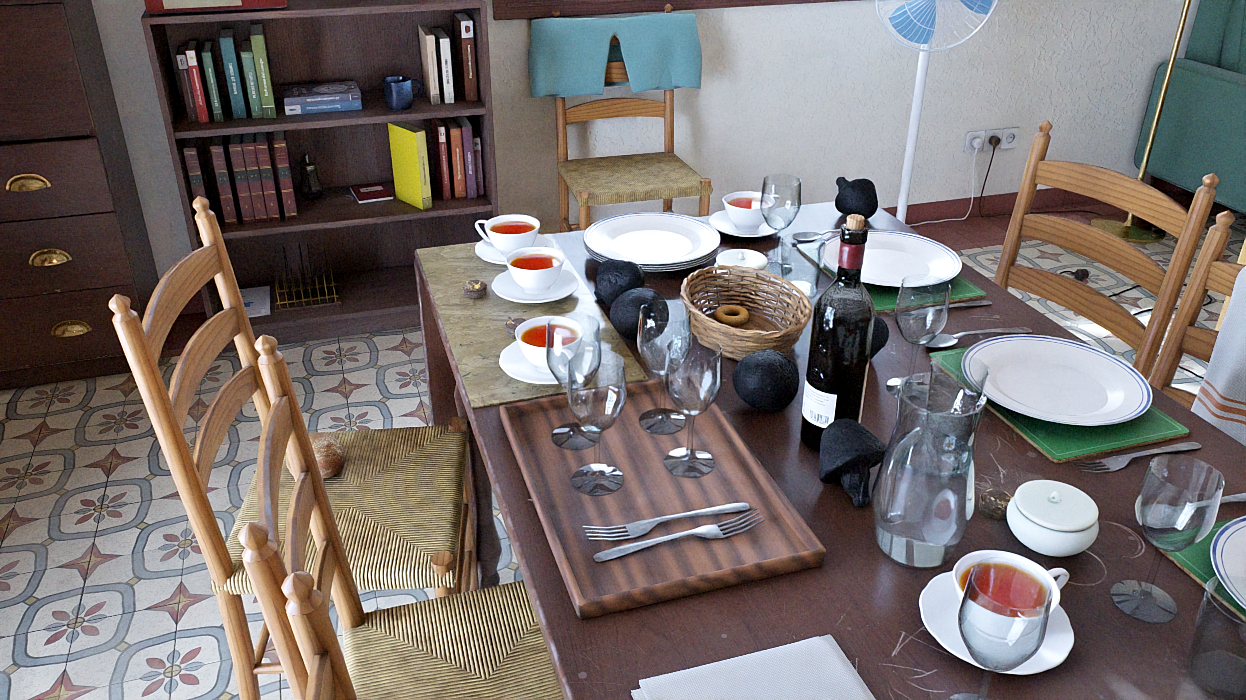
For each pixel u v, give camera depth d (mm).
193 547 2264
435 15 3085
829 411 1238
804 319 1452
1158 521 1153
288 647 954
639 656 969
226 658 1971
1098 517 1161
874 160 3848
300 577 838
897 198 3963
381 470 1788
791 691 925
